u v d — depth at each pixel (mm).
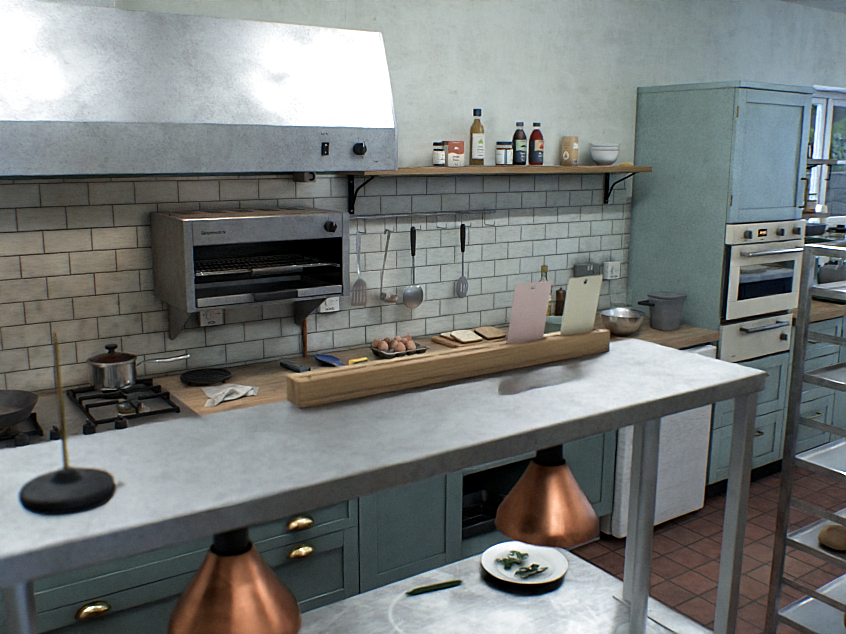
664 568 3464
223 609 899
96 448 916
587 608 1497
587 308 1350
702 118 3841
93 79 2185
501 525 1202
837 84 5164
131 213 2839
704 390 1176
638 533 1365
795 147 3997
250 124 2418
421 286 3583
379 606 1500
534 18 3705
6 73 2067
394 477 887
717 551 3612
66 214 2719
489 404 1088
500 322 3873
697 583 3342
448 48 3472
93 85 2183
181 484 820
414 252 3455
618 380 1206
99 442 934
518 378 1213
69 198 2716
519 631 1424
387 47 3307
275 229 2765
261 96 2449
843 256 2026
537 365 1287
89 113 2167
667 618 1457
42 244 2692
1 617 2243
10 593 799
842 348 4552
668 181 4044
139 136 2243
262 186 3095
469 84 3563
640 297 4270
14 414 2270
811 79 4994
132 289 2883
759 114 3792
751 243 3937
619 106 4098
